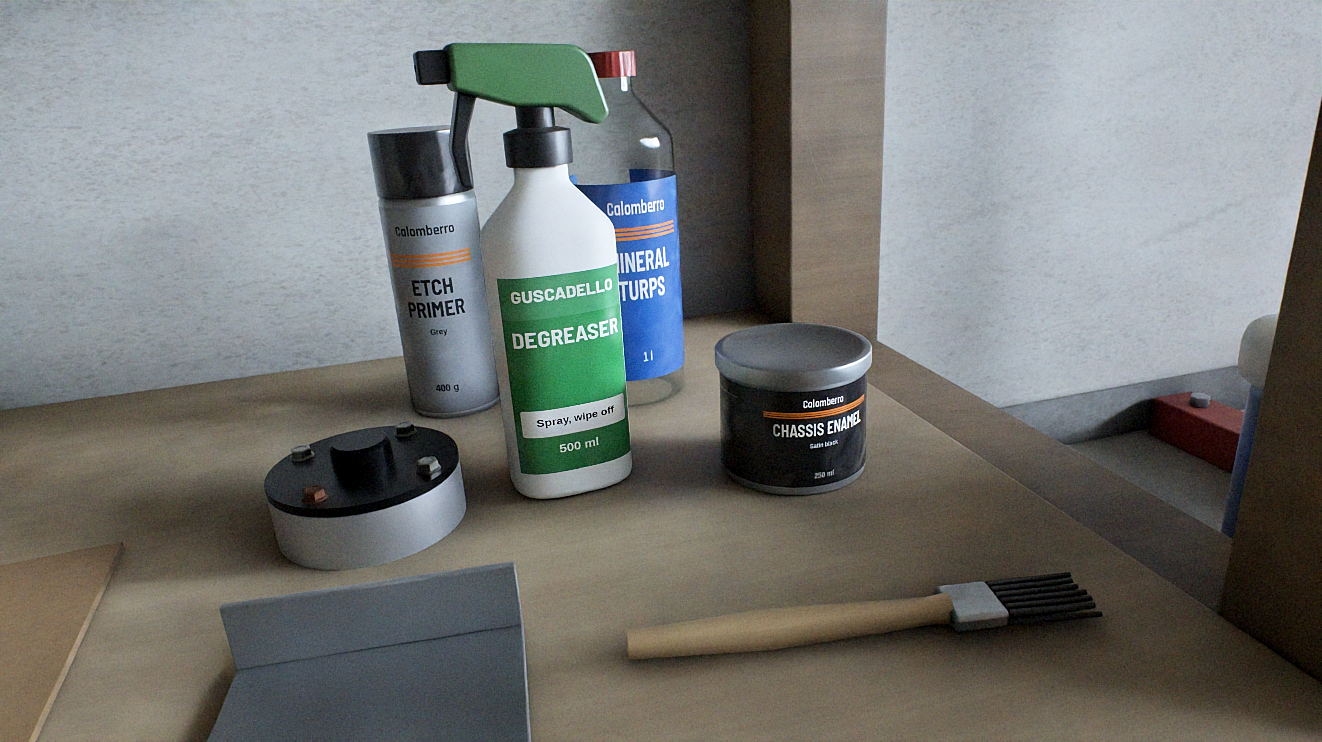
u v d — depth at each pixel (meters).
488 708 0.323
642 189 0.556
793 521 0.449
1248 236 1.029
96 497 0.521
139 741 0.321
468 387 0.606
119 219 0.690
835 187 0.735
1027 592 0.362
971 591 0.363
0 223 0.668
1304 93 0.983
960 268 0.929
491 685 0.335
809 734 0.307
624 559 0.423
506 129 0.752
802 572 0.404
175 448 0.586
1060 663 0.334
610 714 0.322
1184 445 1.013
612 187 0.552
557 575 0.413
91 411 0.665
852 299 0.775
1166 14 0.899
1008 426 0.592
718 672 0.341
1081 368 1.022
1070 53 0.882
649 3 0.751
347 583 0.416
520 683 0.335
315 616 0.350
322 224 0.735
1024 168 0.911
